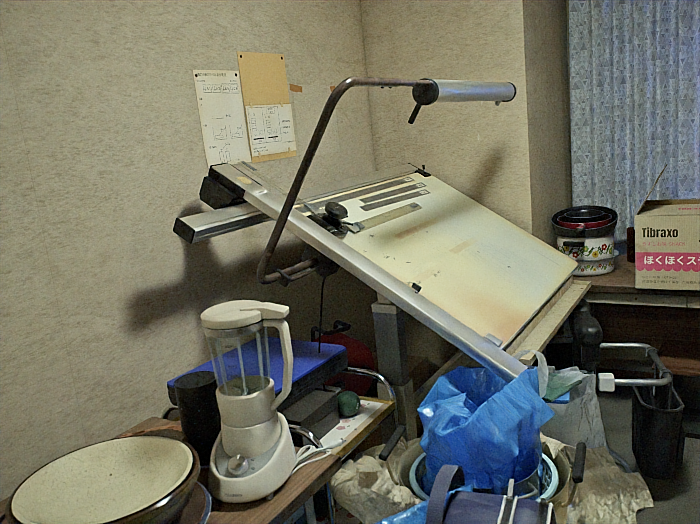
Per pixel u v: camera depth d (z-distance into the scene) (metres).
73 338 1.655
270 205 1.805
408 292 1.684
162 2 1.881
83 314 1.678
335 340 2.531
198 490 1.331
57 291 1.613
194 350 2.024
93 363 1.708
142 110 1.828
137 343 1.831
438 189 2.693
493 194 2.737
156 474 1.299
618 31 2.888
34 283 1.559
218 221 1.760
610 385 2.177
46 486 1.259
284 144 2.388
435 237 2.241
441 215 2.447
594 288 2.633
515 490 1.412
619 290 2.585
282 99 2.378
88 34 1.672
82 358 1.679
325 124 1.372
